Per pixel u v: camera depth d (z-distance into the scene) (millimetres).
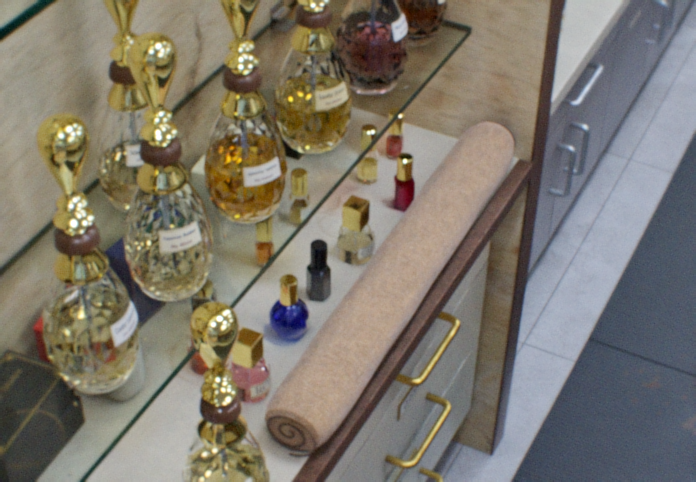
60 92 1201
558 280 2307
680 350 2169
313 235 1508
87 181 1295
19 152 1172
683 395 2088
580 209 2465
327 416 1229
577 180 2363
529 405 2074
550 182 2159
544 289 2288
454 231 1447
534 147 1610
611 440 2012
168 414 1290
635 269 2328
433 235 1422
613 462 1978
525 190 1657
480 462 1981
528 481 1948
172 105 1403
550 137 2058
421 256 1395
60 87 1199
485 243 1530
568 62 1913
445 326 1657
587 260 2351
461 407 1887
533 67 1541
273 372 1338
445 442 1867
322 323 1396
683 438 2016
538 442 2008
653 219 2440
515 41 1531
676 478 1953
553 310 2247
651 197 2499
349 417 1292
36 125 1183
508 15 1514
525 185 1623
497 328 1825
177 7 1345
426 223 1431
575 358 2157
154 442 1261
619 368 2135
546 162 2086
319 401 1231
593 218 2445
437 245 1417
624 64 2440
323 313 1408
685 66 2874
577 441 2011
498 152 1552
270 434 1273
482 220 1534
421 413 1688
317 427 1222
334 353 1273
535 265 2337
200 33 1408
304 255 1481
